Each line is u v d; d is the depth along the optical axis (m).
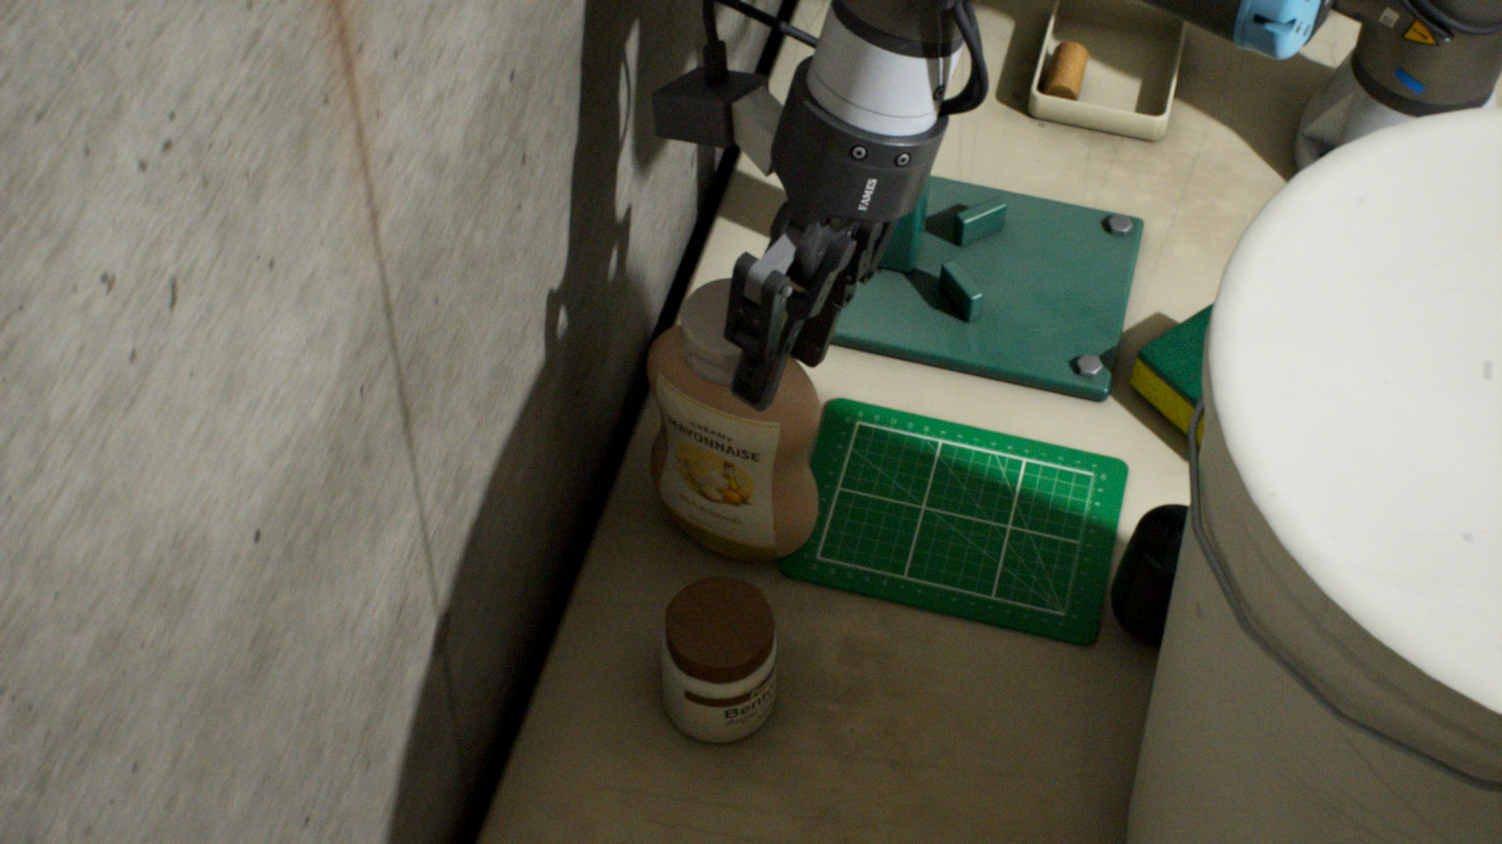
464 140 0.880
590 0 1.025
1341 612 0.749
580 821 1.107
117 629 0.648
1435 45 1.292
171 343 0.643
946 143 1.426
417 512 0.925
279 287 0.717
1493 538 0.768
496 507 1.053
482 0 0.864
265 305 0.709
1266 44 0.942
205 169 0.641
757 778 1.125
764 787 1.122
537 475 1.120
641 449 1.259
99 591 0.630
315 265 0.745
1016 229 1.362
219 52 0.633
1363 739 0.794
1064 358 1.295
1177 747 0.951
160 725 0.697
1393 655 0.738
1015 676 1.169
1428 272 0.848
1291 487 0.780
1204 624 0.878
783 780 1.125
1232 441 0.790
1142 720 1.154
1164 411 1.278
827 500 1.236
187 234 0.638
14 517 0.570
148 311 0.623
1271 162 1.423
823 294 1.034
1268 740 0.851
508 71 0.919
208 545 0.704
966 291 1.298
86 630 0.627
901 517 1.230
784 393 1.101
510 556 1.101
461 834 1.123
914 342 1.300
